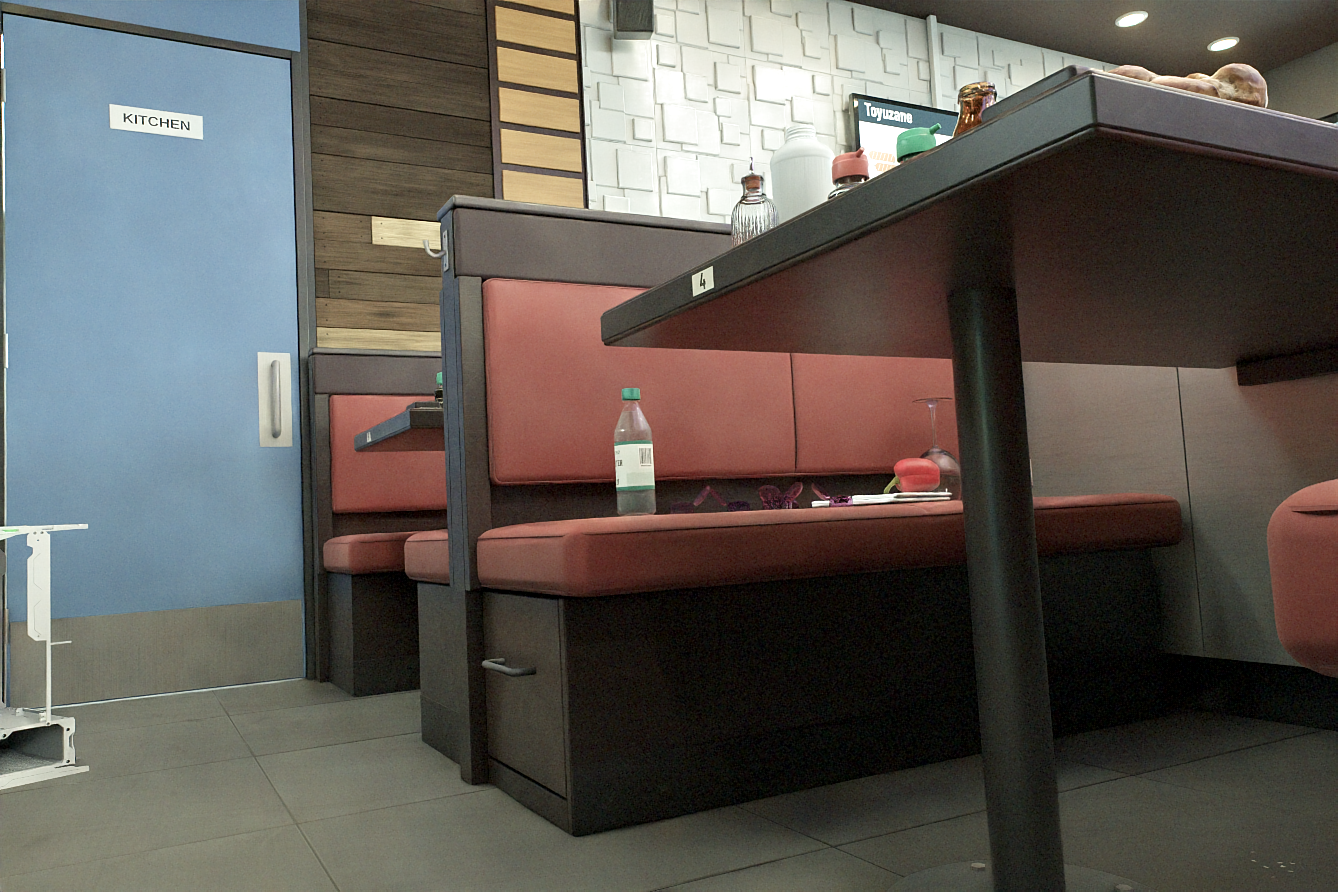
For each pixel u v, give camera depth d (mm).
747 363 2085
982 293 1138
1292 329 1561
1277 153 775
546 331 1884
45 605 2071
